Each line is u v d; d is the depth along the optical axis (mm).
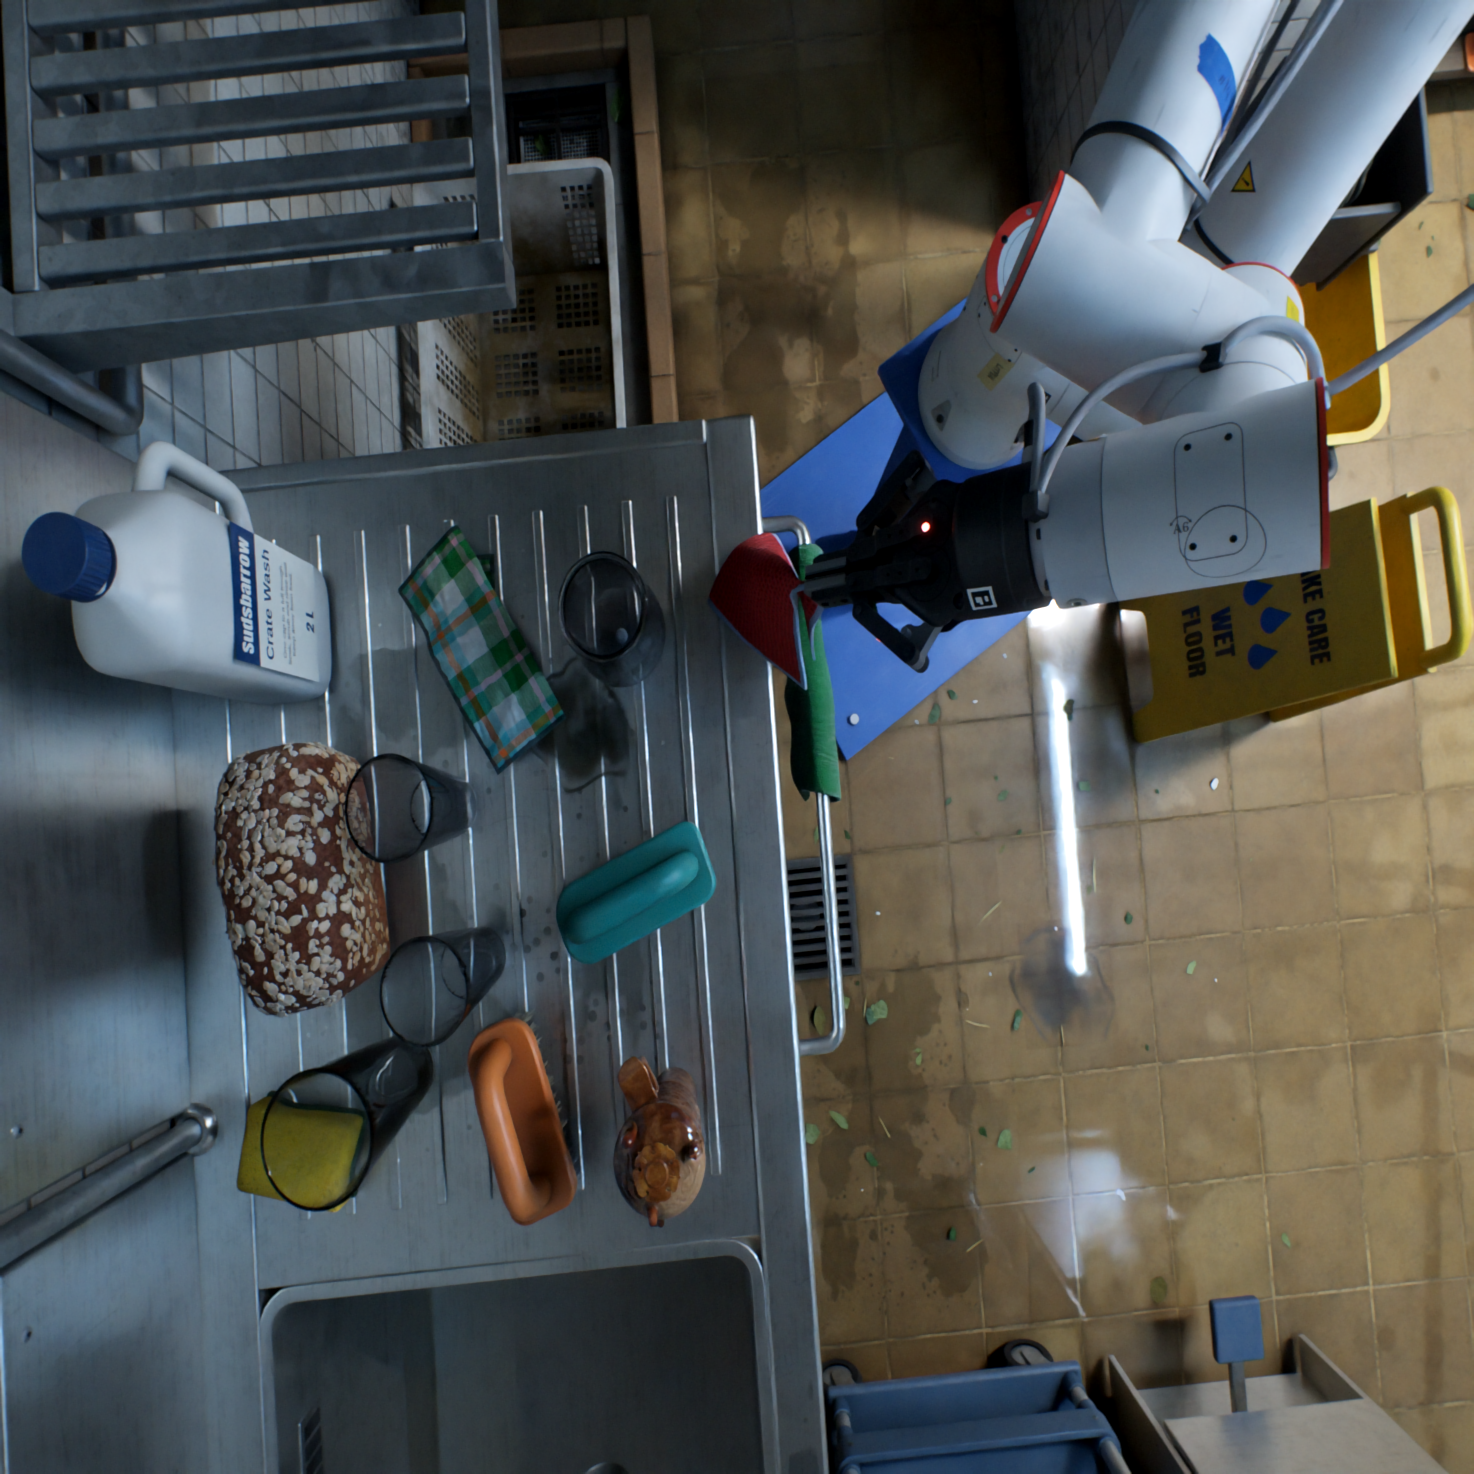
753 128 1653
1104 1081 1595
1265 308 457
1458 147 1649
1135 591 452
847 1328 1582
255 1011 761
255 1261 752
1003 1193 1589
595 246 1595
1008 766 1614
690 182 1650
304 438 1083
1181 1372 1578
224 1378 747
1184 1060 1596
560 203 1438
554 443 772
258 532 774
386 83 631
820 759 793
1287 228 630
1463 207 1646
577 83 1605
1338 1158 1590
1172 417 445
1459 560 1024
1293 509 387
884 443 1619
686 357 1639
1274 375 423
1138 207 452
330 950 658
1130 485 426
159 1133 740
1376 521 1110
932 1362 1580
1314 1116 1593
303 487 776
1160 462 419
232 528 621
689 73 1656
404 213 627
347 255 1251
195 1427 731
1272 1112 1593
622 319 1591
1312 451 378
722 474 771
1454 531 1026
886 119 1653
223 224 934
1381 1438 1295
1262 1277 1584
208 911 760
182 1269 728
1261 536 400
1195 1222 1587
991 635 1608
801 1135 753
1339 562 1161
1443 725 1615
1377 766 1613
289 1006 664
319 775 673
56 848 626
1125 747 1614
